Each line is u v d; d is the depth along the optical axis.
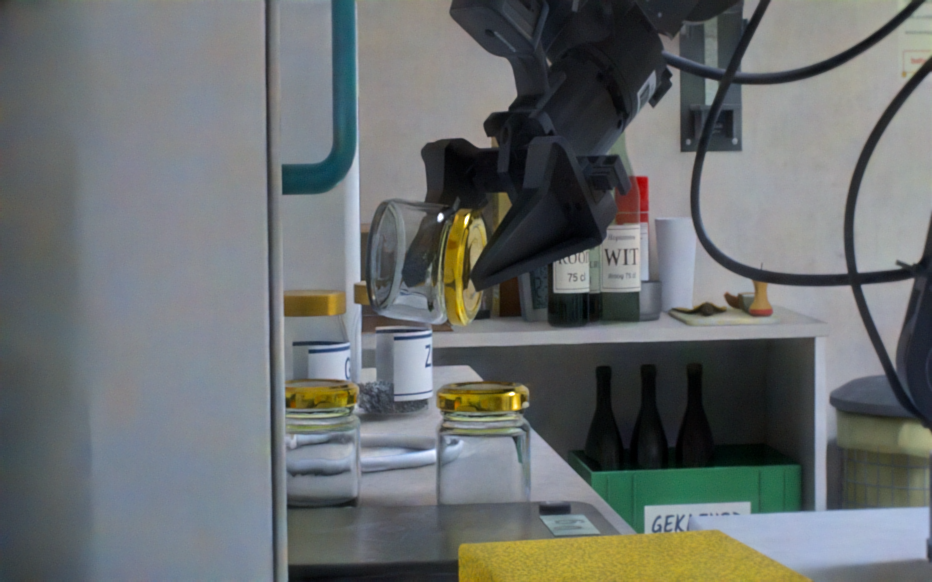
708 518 1.785
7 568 0.942
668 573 0.905
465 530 1.281
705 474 4.284
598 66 1.557
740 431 4.628
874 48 4.638
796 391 4.388
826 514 1.790
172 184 0.942
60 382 0.941
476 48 4.564
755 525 1.751
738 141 4.616
